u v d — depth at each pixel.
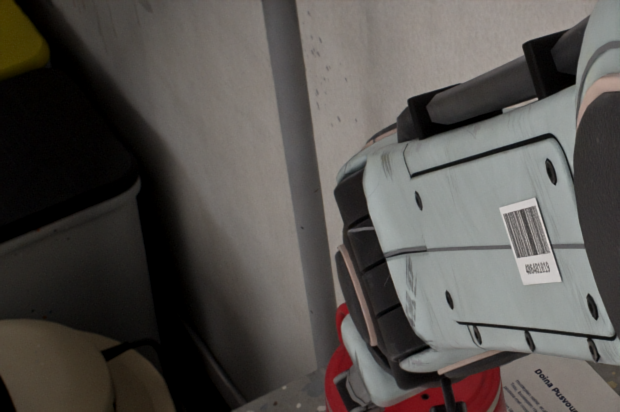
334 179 1.342
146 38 1.690
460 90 0.291
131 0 1.680
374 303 0.378
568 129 0.228
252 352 1.854
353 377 0.584
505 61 0.970
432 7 1.030
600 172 0.170
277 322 1.699
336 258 0.431
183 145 1.739
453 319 0.328
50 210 1.718
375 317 0.419
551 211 0.245
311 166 1.141
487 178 0.273
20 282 1.763
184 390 2.073
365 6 1.127
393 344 0.373
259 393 1.909
